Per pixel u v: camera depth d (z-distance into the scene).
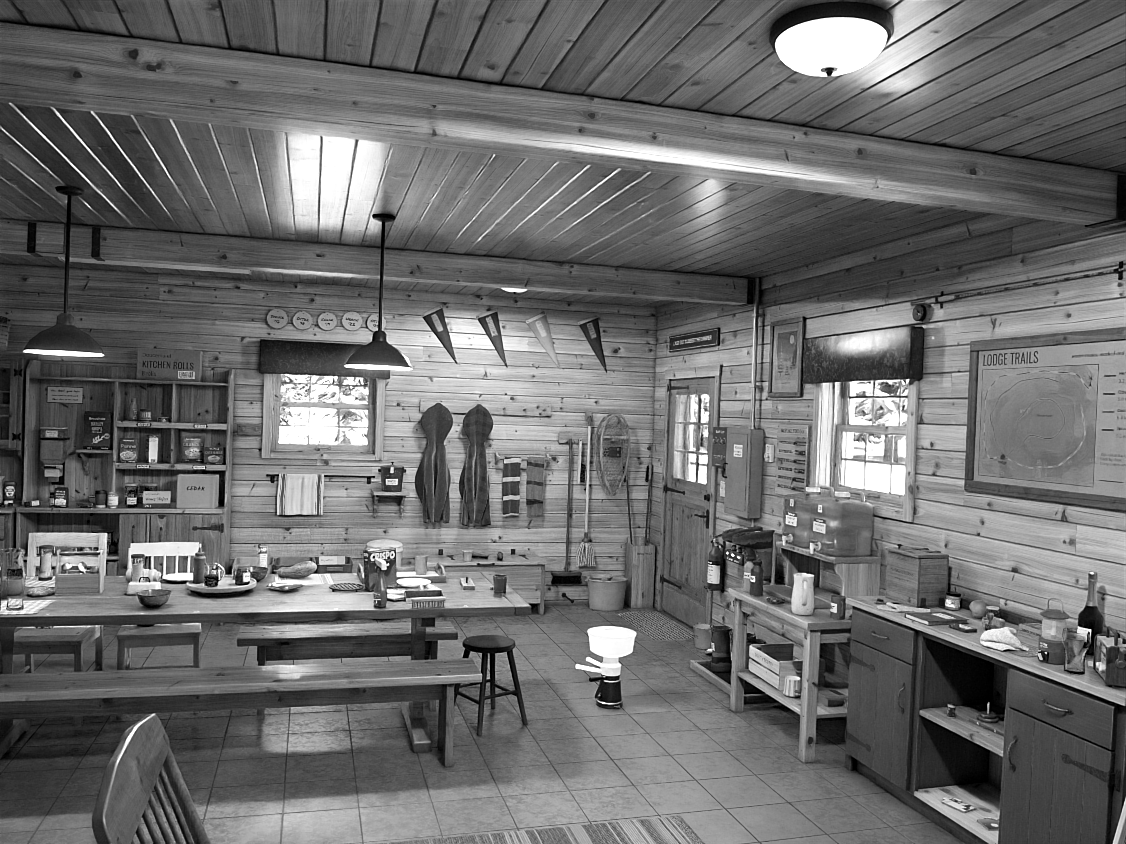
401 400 7.550
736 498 6.303
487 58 2.501
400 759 4.327
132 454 6.788
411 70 2.608
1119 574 3.403
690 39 2.325
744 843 3.585
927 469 4.508
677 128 2.846
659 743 4.664
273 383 7.342
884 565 4.833
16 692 3.739
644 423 8.144
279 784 3.984
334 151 3.474
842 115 2.859
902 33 2.235
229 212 4.655
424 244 5.398
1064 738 3.098
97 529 6.868
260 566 4.849
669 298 6.121
